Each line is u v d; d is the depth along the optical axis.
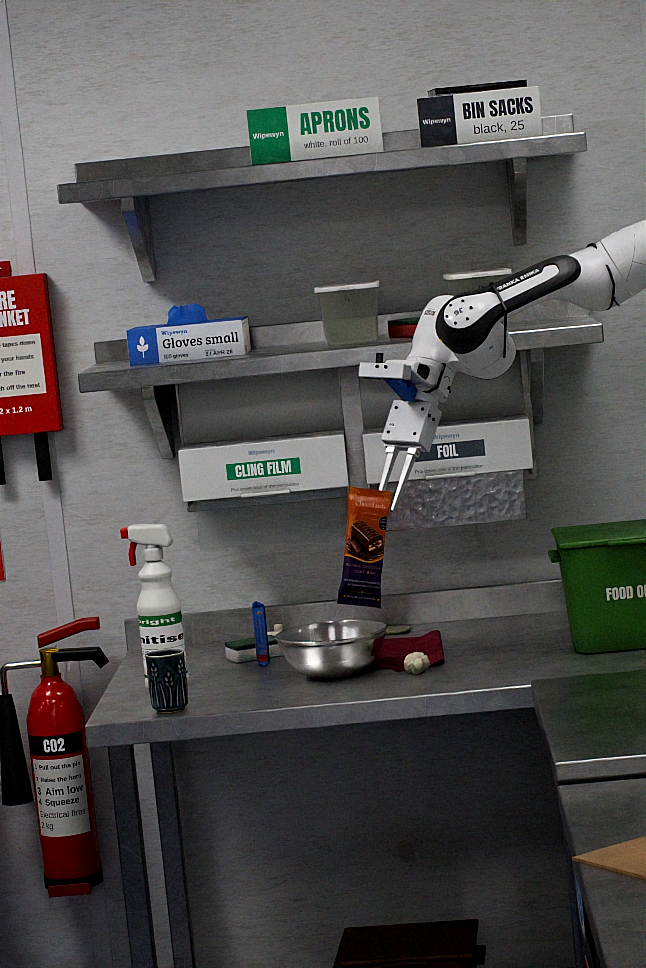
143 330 4.533
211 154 4.685
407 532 4.780
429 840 4.849
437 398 4.232
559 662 4.265
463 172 4.697
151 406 4.521
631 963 2.665
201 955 4.891
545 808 4.835
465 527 4.775
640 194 4.691
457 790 4.836
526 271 4.147
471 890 4.859
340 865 4.861
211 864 4.868
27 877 4.883
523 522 4.771
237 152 4.683
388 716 4.115
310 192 4.710
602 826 3.232
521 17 4.660
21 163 4.718
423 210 4.707
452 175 4.698
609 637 4.298
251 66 4.686
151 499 4.788
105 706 4.276
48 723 4.714
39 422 4.731
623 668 4.160
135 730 4.131
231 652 4.572
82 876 4.753
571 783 3.493
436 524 4.549
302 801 4.848
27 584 4.815
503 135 4.453
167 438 4.658
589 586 4.282
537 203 4.699
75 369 4.763
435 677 4.243
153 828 4.864
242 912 4.878
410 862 4.856
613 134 4.680
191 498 4.532
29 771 4.858
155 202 4.721
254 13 4.674
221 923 4.882
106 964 4.896
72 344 4.758
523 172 4.426
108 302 4.746
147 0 4.677
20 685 4.838
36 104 4.706
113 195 4.421
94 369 4.544
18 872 4.882
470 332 4.120
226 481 4.526
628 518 4.764
